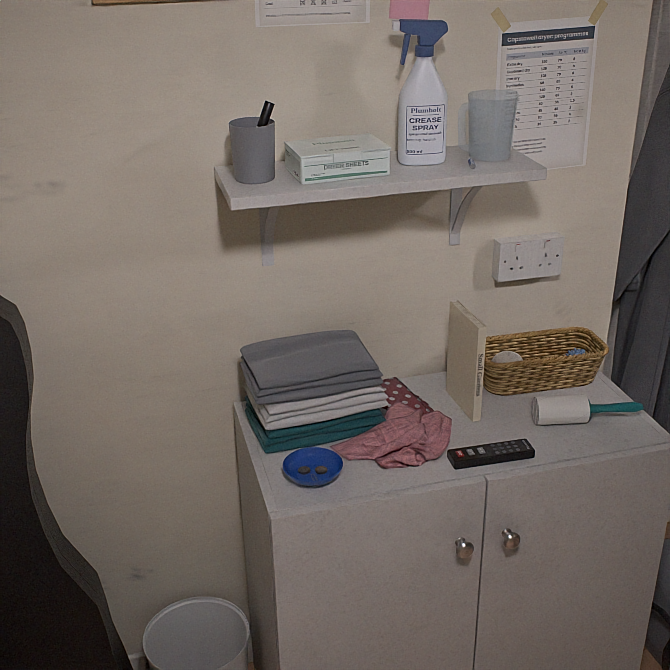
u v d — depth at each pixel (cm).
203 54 158.7
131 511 196.3
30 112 155.5
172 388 185.8
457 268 190.8
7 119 155.1
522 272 191.4
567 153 185.6
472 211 185.9
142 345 179.9
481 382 176.7
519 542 167.5
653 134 198.0
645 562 183.4
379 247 184.0
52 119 157.0
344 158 156.4
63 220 165.1
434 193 181.9
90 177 163.0
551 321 203.1
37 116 156.1
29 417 172.0
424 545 165.8
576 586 181.2
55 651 176.3
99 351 178.1
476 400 178.3
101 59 154.8
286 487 161.8
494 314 198.3
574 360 186.6
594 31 175.5
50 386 178.6
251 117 159.4
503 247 187.5
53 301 171.2
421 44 157.6
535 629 183.6
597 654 192.1
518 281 196.2
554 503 169.7
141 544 200.7
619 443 172.7
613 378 233.3
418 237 185.3
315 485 159.9
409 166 165.7
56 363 176.8
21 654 174.6
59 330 174.1
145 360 181.5
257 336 185.6
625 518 176.3
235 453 196.7
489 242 190.1
